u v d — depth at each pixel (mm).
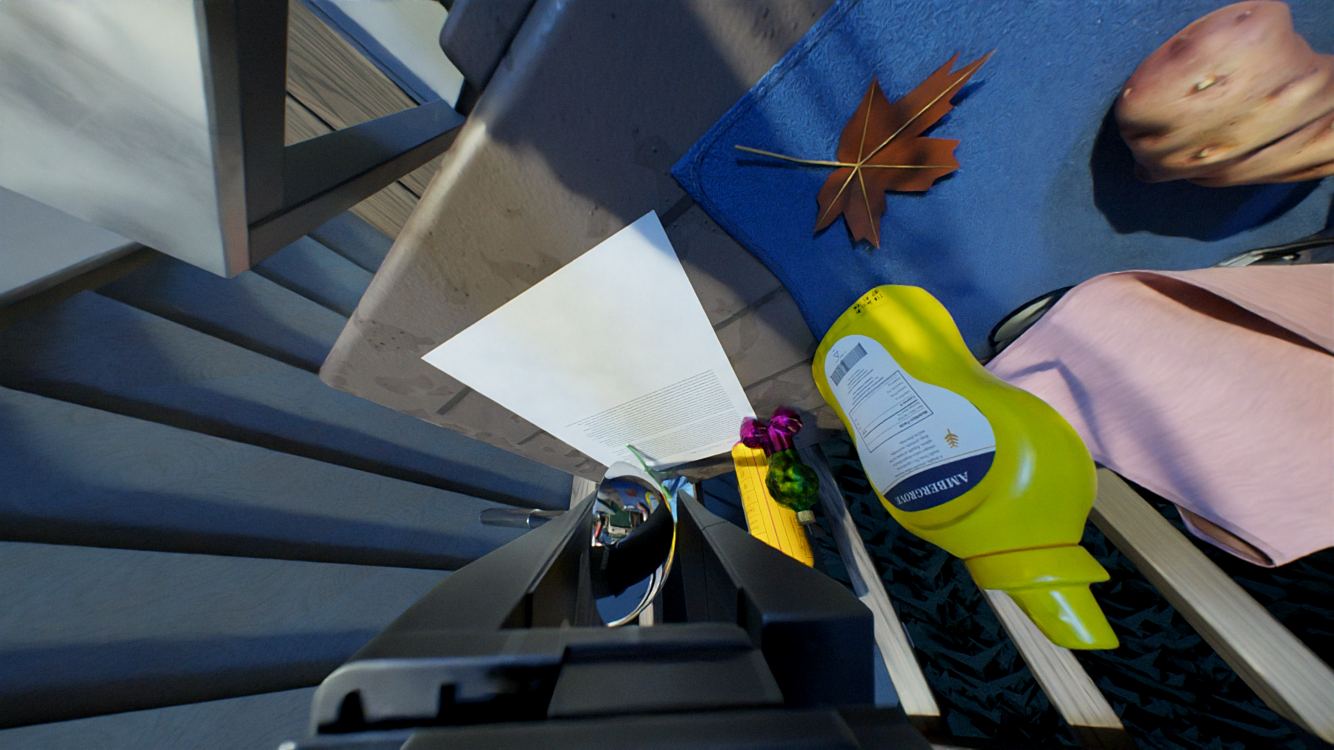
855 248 176
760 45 112
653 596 106
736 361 250
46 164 133
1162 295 178
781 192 151
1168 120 115
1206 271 162
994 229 173
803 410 317
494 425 304
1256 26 97
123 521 296
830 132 133
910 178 148
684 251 173
